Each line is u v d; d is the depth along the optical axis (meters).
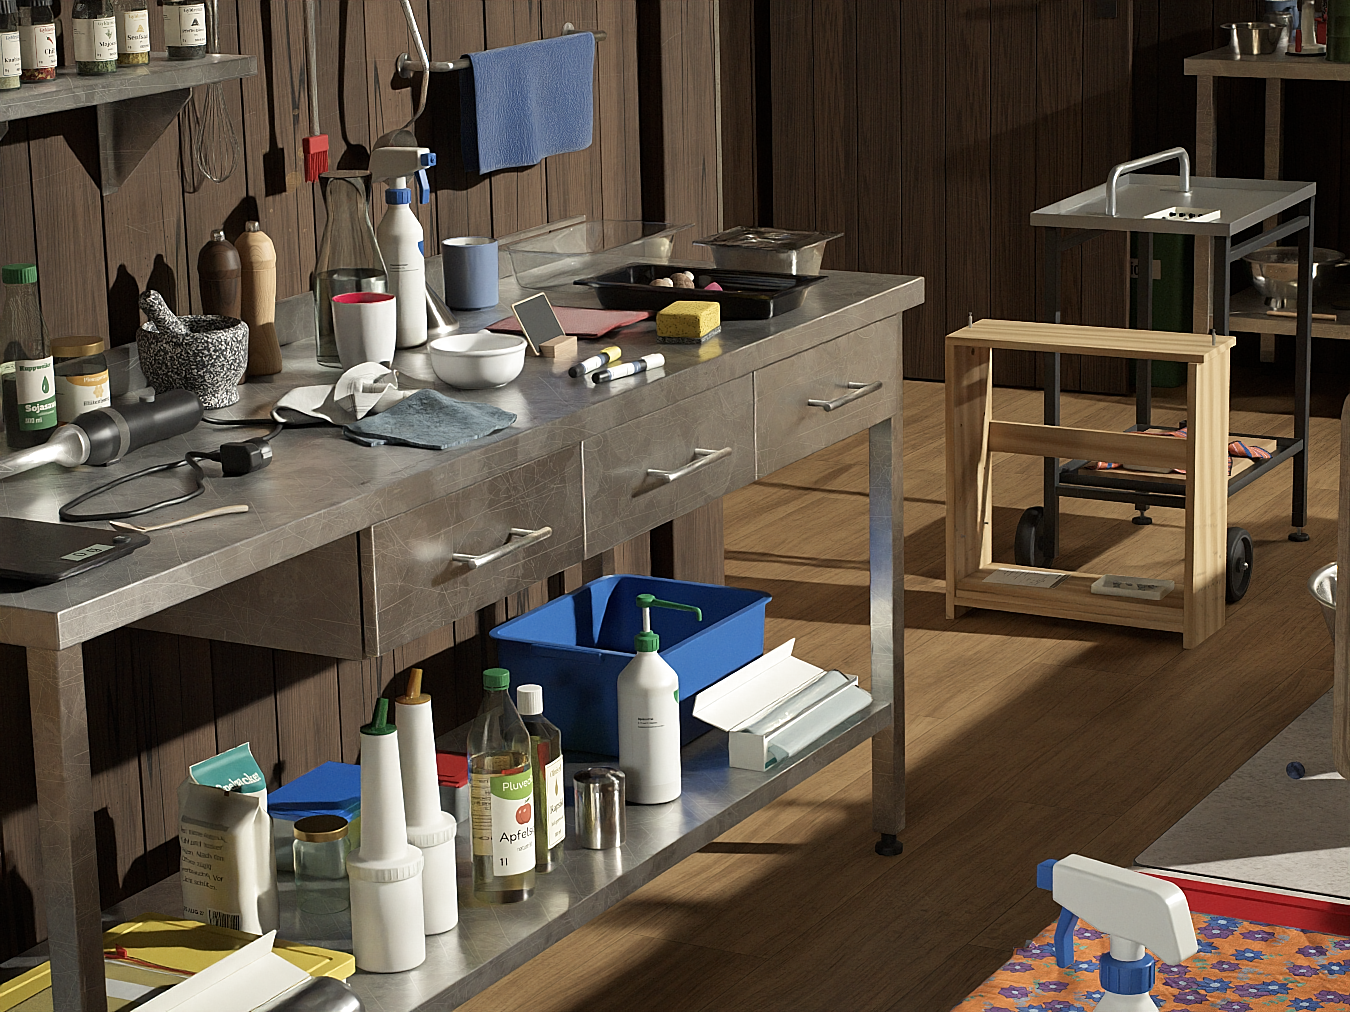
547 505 3.910
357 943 3.903
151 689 4.250
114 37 3.849
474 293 4.582
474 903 4.118
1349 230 8.283
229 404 4.000
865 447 7.687
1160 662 5.927
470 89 4.678
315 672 4.581
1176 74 8.413
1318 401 8.068
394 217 4.294
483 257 4.573
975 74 8.147
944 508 7.091
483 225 4.858
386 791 3.859
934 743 5.498
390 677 4.754
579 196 5.095
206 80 3.948
